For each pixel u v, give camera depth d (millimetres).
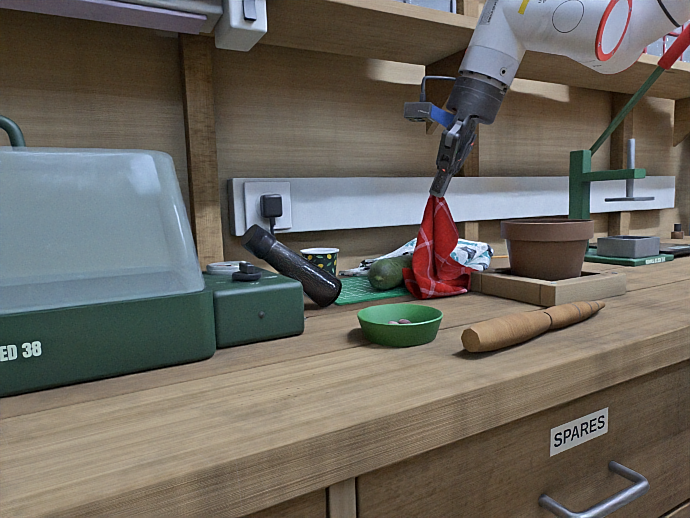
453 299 654
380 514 354
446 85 914
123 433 294
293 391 352
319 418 306
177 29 643
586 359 412
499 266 951
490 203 1084
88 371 381
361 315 494
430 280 652
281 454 277
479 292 693
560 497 460
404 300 658
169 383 377
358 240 974
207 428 297
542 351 423
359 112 950
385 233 1005
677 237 1373
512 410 371
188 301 414
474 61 649
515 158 1173
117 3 564
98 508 232
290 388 357
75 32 707
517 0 613
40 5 554
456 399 341
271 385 365
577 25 562
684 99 1394
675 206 1546
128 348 394
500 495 417
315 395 343
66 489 237
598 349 424
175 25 629
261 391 354
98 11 577
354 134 949
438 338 473
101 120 733
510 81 660
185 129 784
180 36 755
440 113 698
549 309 485
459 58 876
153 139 771
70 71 708
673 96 1361
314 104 902
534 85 1184
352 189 906
